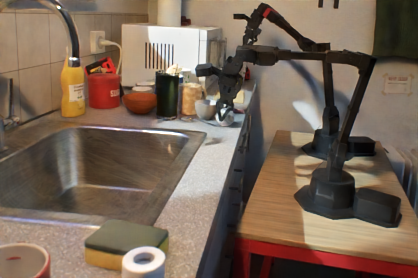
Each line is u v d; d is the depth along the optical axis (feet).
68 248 1.770
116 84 4.280
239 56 3.523
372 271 3.004
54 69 4.005
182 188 2.444
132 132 3.542
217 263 3.734
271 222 3.326
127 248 1.625
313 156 4.971
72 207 3.219
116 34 5.514
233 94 3.548
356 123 7.033
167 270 1.662
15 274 1.283
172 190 2.390
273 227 3.248
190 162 2.875
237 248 3.175
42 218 1.980
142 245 1.652
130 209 3.244
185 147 3.166
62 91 3.820
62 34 4.109
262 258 6.604
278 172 4.412
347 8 6.669
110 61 4.619
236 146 3.363
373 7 6.638
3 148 2.834
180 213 2.139
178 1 5.590
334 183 3.552
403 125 6.984
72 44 2.626
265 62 3.452
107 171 3.602
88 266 1.656
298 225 3.304
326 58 3.450
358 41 6.760
